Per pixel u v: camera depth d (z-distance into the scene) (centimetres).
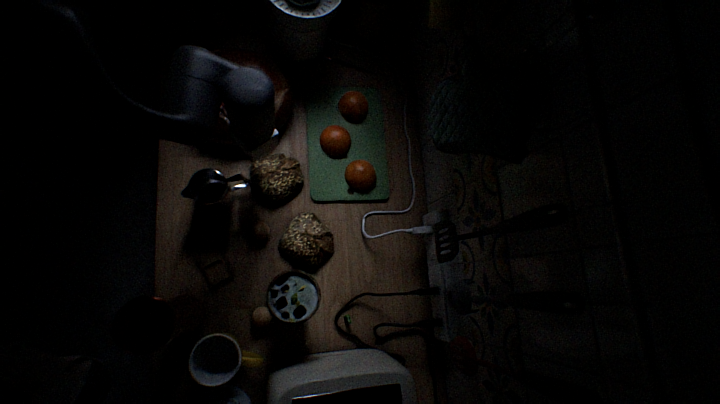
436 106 69.8
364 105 89.7
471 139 58.2
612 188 37.6
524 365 57.7
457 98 62.1
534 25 53.7
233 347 75.5
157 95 101.6
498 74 51.9
